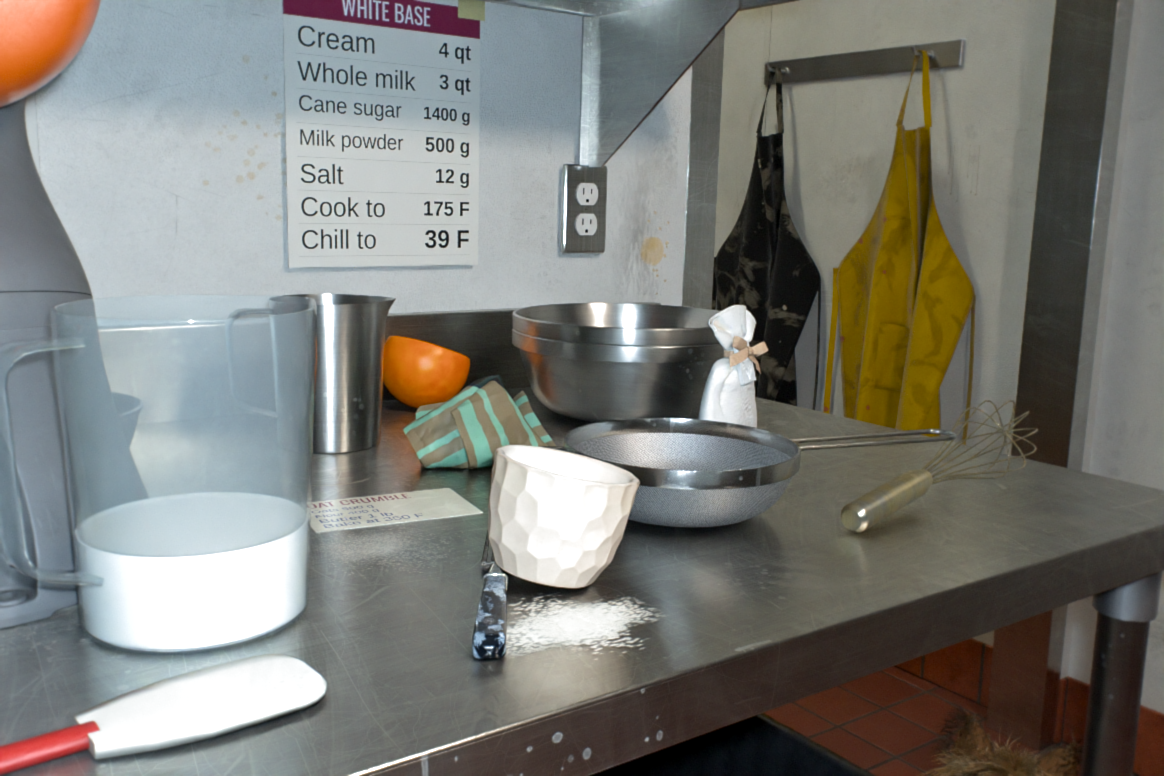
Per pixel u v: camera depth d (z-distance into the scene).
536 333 1.111
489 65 1.302
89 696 0.512
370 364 0.998
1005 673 2.382
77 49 0.608
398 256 1.258
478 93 1.287
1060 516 0.855
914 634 0.670
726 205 3.106
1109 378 2.233
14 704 0.503
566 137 1.383
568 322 1.292
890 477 0.962
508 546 0.647
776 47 2.905
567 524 0.633
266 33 1.142
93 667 0.543
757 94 2.974
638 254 1.481
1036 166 2.327
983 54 2.409
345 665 0.551
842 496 0.895
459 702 0.514
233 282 1.160
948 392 2.548
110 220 1.080
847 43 2.711
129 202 1.087
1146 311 2.162
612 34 1.333
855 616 0.635
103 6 1.048
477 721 0.496
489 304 1.353
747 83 3.002
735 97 3.044
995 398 2.449
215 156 1.130
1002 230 2.403
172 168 1.107
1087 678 2.324
